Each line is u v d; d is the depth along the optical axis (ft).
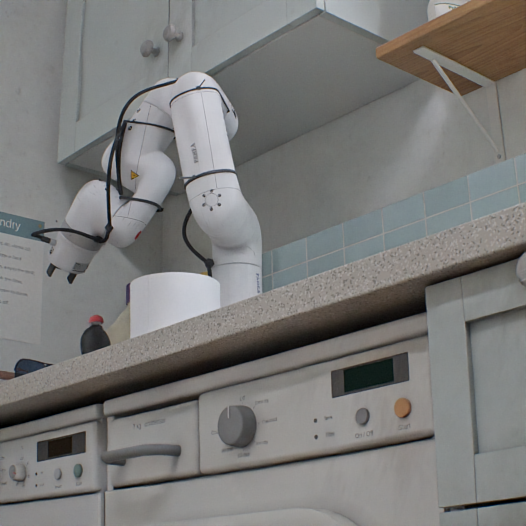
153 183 5.681
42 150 7.492
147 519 4.405
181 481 4.279
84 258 5.830
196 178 5.191
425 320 3.436
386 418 3.466
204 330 4.060
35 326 7.085
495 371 3.101
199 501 4.164
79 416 4.955
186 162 5.250
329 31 5.711
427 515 3.285
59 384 4.821
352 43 5.843
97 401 5.143
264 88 6.347
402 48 5.444
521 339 3.050
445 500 3.114
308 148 6.945
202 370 4.500
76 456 4.890
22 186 7.303
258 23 5.832
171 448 4.249
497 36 5.323
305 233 6.813
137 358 4.371
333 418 3.652
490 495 2.992
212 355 4.234
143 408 4.592
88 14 7.477
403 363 3.452
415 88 6.297
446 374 3.209
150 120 5.730
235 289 5.313
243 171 7.428
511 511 2.924
